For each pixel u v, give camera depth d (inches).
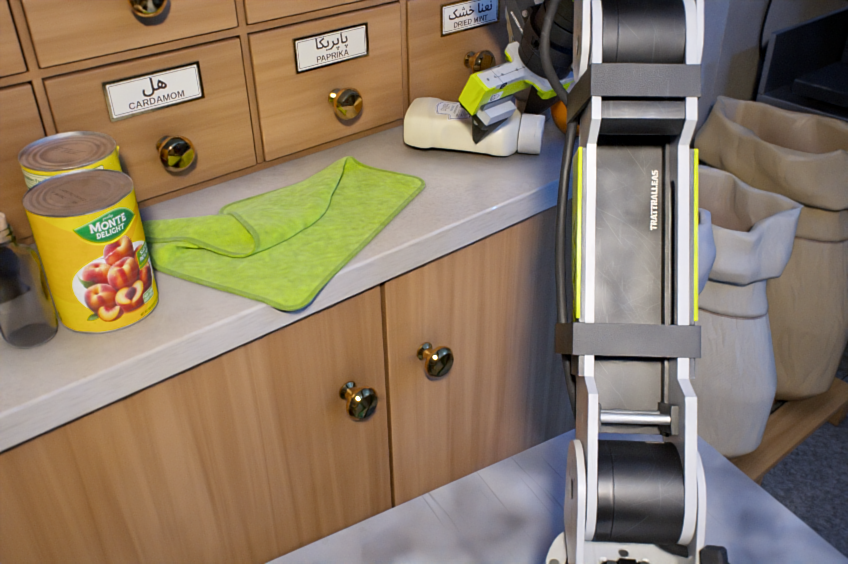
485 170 33.46
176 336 24.17
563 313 19.85
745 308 55.75
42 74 26.76
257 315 25.55
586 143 18.80
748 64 74.12
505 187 32.13
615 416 18.15
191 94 30.20
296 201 30.16
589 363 18.26
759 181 60.21
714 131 63.41
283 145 33.76
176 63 29.36
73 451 23.85
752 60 74.27
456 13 36.73
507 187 32.13
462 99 30.12
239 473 28.64
